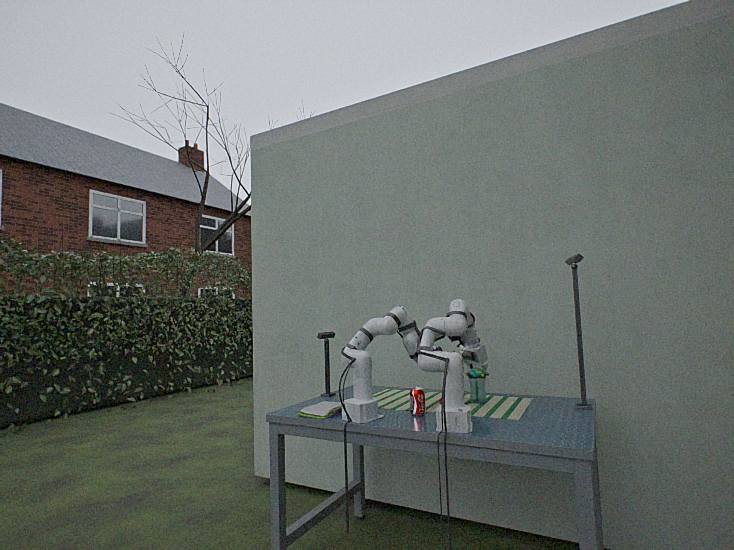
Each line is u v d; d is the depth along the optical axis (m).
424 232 2.544
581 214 2.138
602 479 2.036
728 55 1.885
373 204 2.724
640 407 1.977
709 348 1.865
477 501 2.314
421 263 2.543
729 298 1.841
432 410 1.880
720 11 1.907
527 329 2.234
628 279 2.026
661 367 1.946
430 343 1.719
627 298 2.024
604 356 2.058
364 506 2.520
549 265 2.198
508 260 2.299
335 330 2.816
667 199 1.967
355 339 1.928
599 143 2.115
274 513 1.885
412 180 2.600
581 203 2.141
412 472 2.504
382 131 2.720
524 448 1.397
